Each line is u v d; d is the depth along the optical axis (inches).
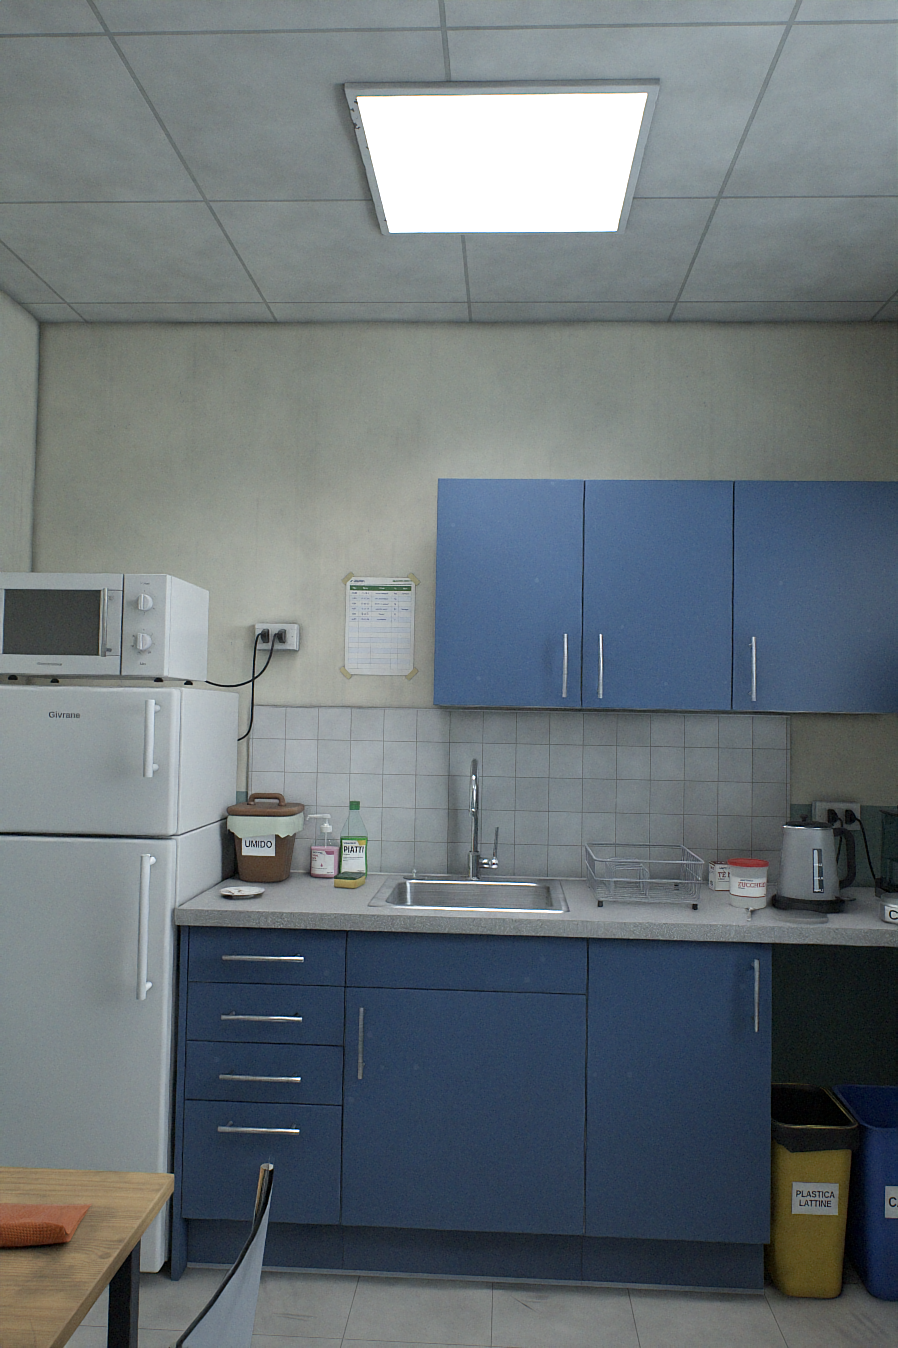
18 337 121.59
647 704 108.55
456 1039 98.51
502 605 109.74
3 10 70.30
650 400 122.86
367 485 124.23
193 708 105.10
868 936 95.37
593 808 121.00
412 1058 98.66
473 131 82.68
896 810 110.27
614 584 109.21
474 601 109.91
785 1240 98.34
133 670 100.54
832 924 97.03
